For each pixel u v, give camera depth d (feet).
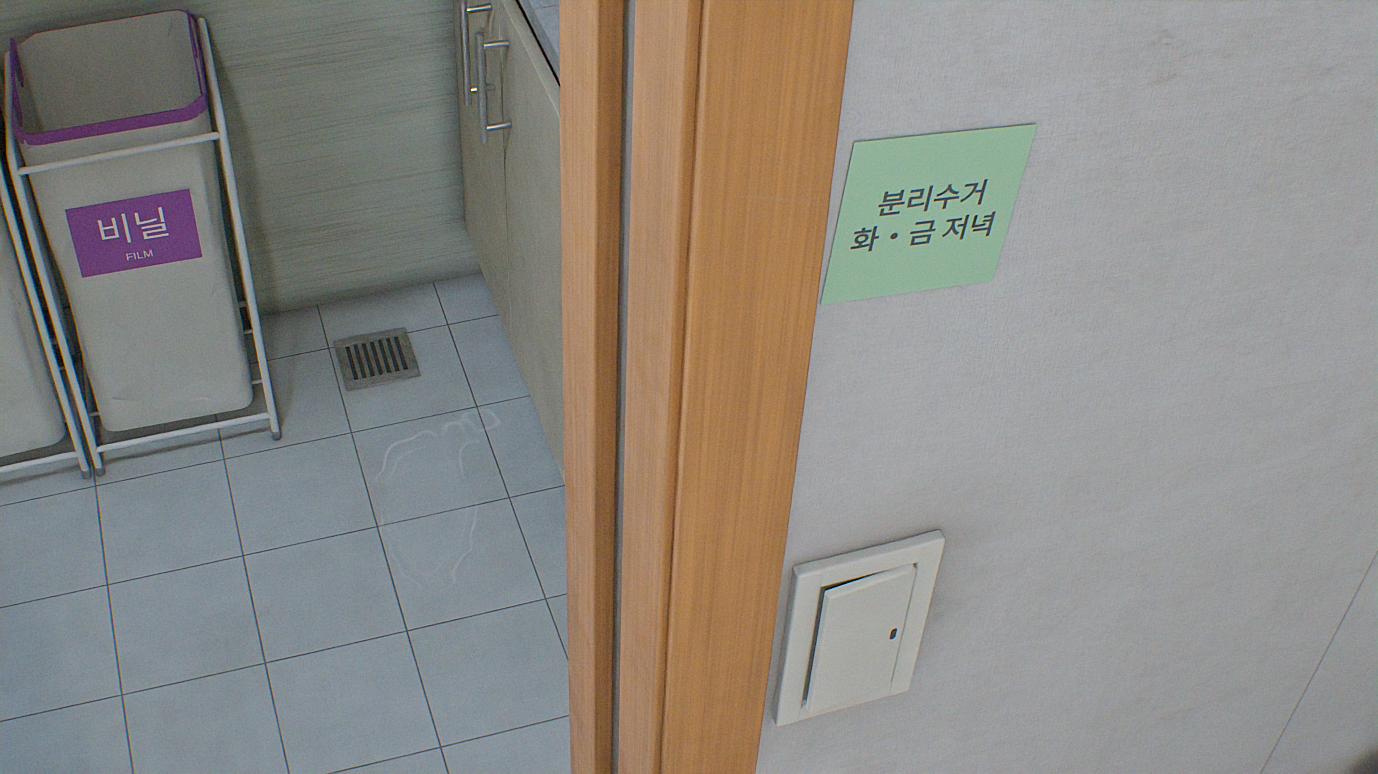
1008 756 3.089
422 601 7.542
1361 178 2.255
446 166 8.639
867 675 2.639
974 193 2.016
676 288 1.955
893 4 1.778
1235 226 2.233
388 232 8.807
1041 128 1.981
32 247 6.978
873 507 2.393
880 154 1.920
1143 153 2.071
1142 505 2.639
